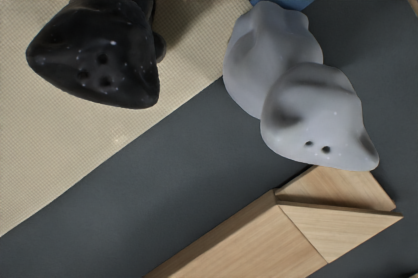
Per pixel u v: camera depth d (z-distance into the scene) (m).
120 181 0.308
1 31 0.275
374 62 0.283
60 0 0.269
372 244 0.324
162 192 0.310
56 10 0.271
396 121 0.295
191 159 0.303
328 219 0.297
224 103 0.291
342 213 0.295
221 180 0.308
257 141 0.299
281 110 0.182
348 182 0.299
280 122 0.177
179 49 0.278
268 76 0.221
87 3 0.176
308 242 0.302
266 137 0.177
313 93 0.182
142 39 0.175
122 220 0.317
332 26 0.276
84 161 0.301
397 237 0.322
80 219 0.317
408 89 0.288
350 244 0.302
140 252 0.325
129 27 0.173
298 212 0.295
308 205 0.296
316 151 0.187
